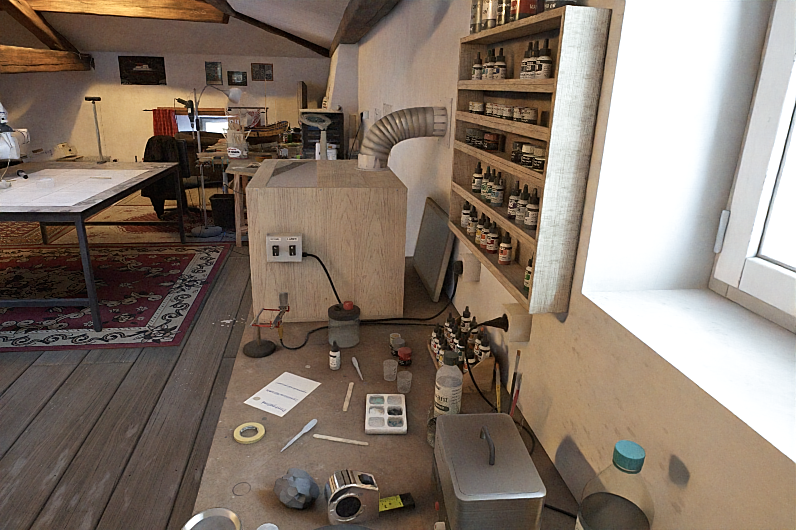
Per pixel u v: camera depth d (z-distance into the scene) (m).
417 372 1.261
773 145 0.723
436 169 1.875
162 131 7.816
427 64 1.987
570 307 0.892
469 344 1.262
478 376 1.172
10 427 2.201
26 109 7.472
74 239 4.799
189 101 4.691
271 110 8.030
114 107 7.658
